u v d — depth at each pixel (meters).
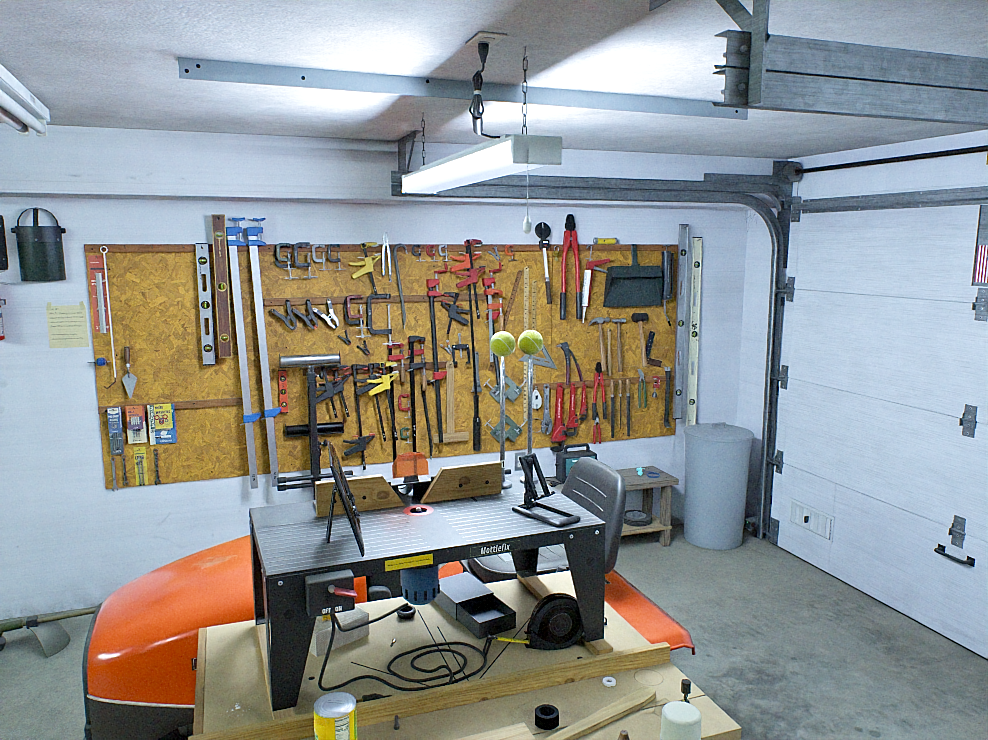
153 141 3.349
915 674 3.282
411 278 4.166
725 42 1.886
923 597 3.685
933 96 1.397
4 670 3.309
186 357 3.842
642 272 4.527
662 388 4.820
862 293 3.938
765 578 4.223
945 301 3.488
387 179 3.715
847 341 4.048
